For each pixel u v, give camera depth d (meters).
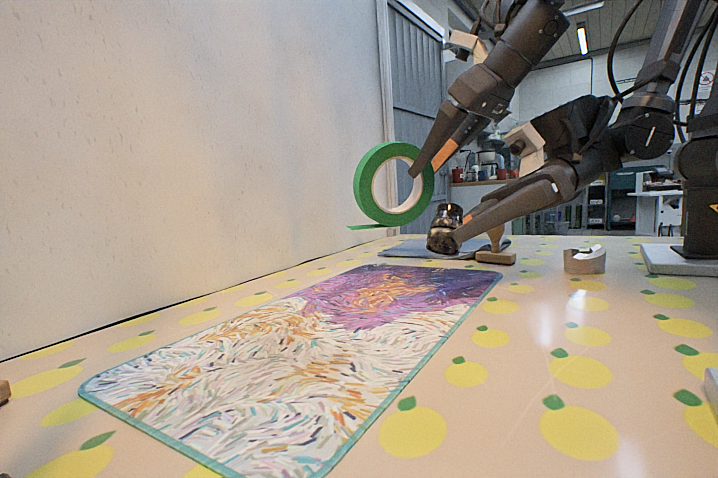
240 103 0.580
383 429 0.213
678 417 0.204
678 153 0.505
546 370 0.262
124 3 0.438
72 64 0.400
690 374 0.244
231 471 0.187
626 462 0.176
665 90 0.448
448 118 0.453
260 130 0.613
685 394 0.224
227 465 0.191
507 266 0.565
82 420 0.244
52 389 0.289
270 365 0.298
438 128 0.474
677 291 0.401
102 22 0.421
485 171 3.368
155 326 0.416
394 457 0.190
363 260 0.691
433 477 0.176
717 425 0.196
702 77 5.094
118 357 0.340
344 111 0.818
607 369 0.258
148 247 0.471
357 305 0.430
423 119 2.976
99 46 0.420
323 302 0.450
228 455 0.198
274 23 0.638
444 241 0.399
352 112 0.842
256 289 0.542
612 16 4.443
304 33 0.698
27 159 0.367
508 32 0.434
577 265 0.493
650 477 0.167
